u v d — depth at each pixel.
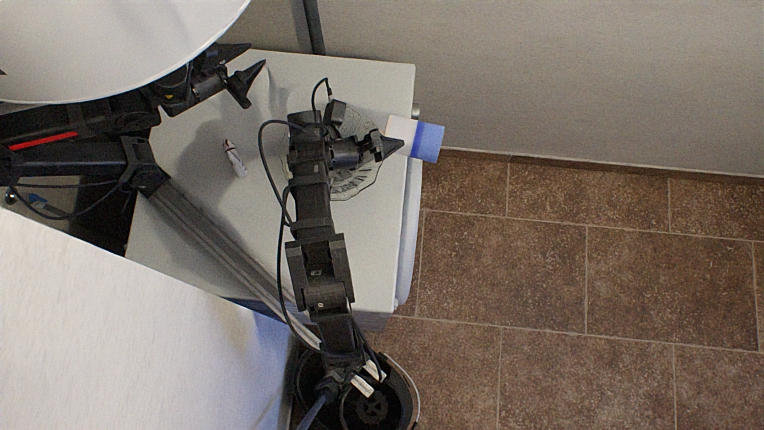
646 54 1.421
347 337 0.971
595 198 2.173
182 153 1.309
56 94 0.638
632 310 2.071
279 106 1.339
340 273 0.816
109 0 0.532
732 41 1.337
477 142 2.069
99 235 1.821
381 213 1.278
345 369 1.113
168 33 0.615
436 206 2.161
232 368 1.098
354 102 1.343
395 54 1.535
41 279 0.457
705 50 1.382
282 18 1.422
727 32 1.306
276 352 1.567
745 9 1.224
